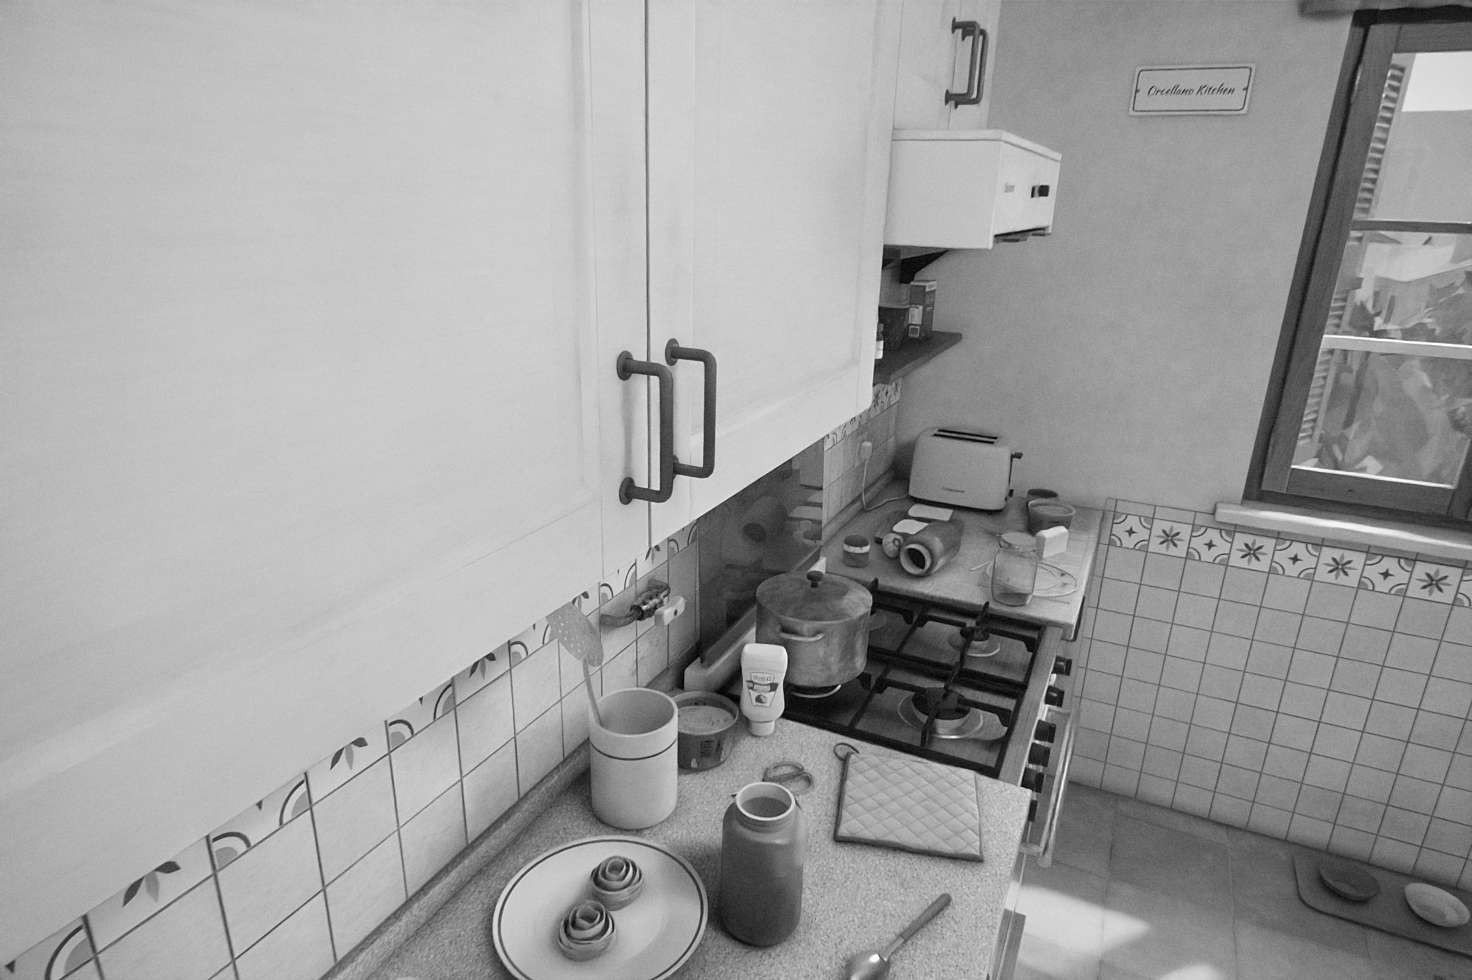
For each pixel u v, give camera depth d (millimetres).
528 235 523
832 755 1364
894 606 1803
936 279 2508
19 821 322
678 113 649
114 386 328
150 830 369
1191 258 2222
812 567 1954
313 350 403
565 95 542
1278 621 2373
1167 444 2371
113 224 318
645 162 621
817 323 989
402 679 488
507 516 560
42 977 656
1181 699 2544
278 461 396
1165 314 2284
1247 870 2418
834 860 1149
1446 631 2211
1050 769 2793
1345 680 2343
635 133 603
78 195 307
